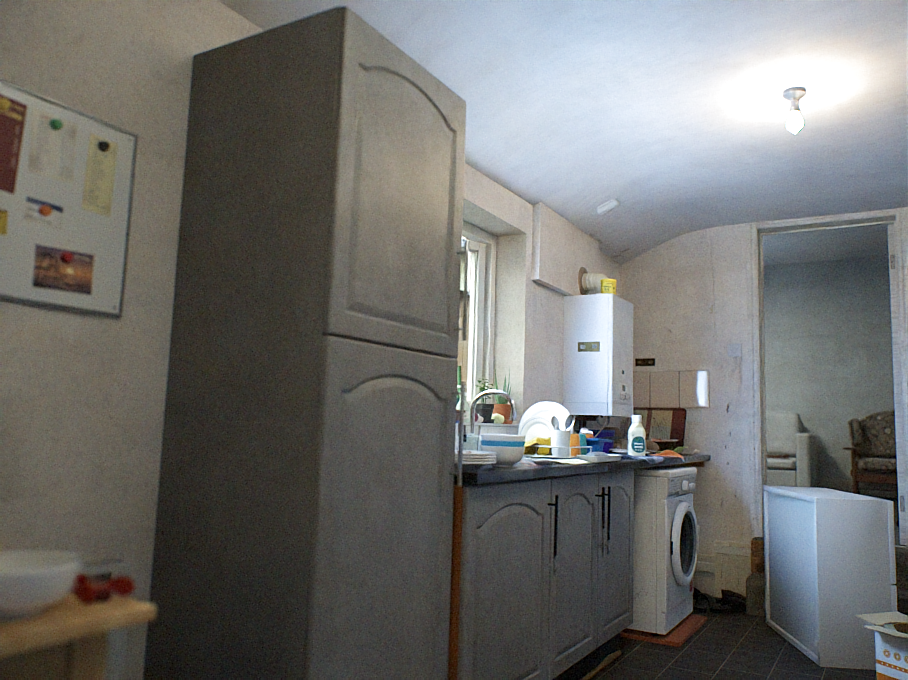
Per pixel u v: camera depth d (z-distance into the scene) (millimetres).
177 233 1991
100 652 1073
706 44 2672
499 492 2312
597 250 4750
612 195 4185
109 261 1803
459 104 2234
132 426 1854
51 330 1683
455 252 2184
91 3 1796
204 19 2096
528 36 2632
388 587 1844
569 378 4273
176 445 1895
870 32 2554
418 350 2004
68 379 1714
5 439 1588
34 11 1674
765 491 4184
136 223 1883
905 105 3078
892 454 8073
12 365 1606
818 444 8670
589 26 2574
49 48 1701
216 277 1894
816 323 8837
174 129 1994
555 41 2674
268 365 1761
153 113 1938
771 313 9111
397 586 1877
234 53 1965
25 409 1627
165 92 1973
